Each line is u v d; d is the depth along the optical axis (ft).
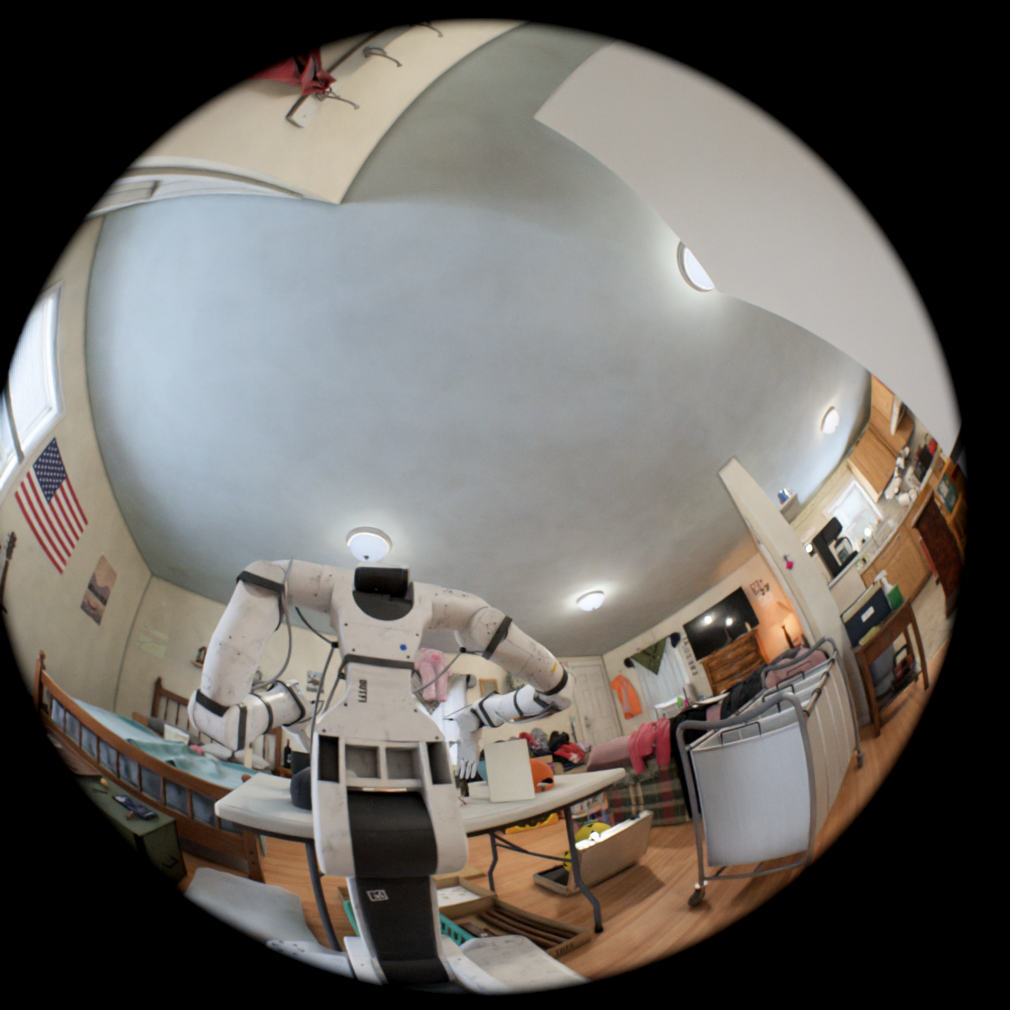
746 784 1.087
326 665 1.496
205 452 4.170
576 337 3.787
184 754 2.562
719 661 9.253
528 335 3.743
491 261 2.957
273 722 1.246
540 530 6.811
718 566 10.211
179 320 2.383
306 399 3.973
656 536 7.687
